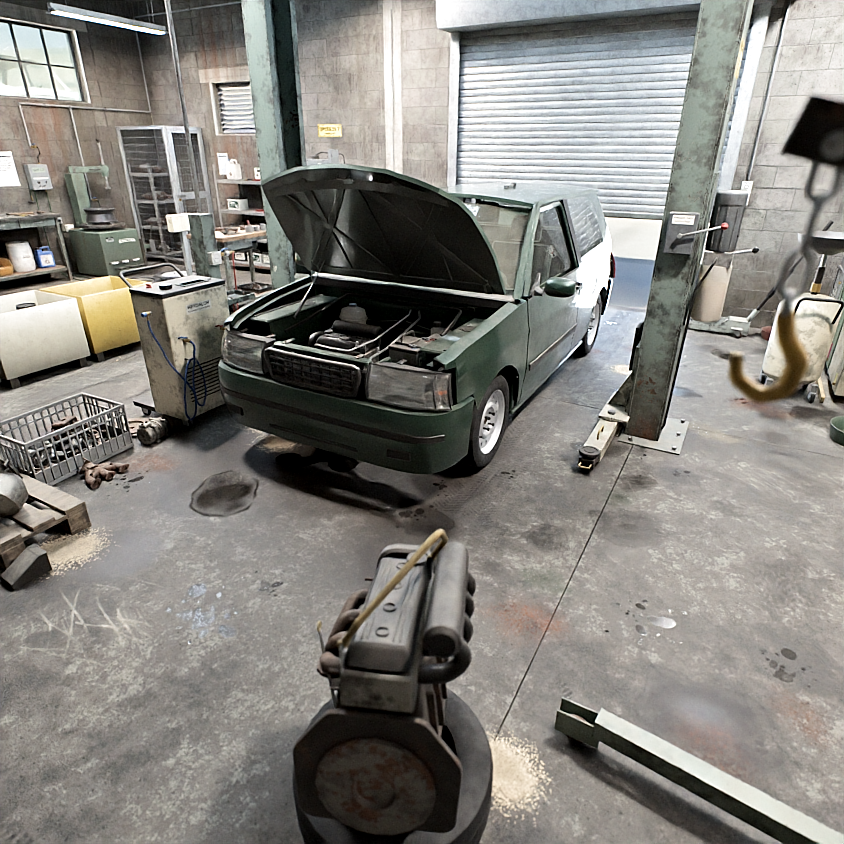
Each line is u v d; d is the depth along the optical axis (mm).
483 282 3189
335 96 7507
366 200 3014
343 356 2908
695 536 2811
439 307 3491
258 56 4062
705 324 5966
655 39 5569
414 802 1302
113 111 8646
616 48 5743
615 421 3718
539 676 2056
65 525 2775
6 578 2453
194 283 3640
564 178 6439
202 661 2105
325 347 3441
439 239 3046
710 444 3696
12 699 1955
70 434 3494
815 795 1682
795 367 747
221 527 2850
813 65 5142
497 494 3141
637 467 3420
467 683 2027
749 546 2742
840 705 1957
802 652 2163
